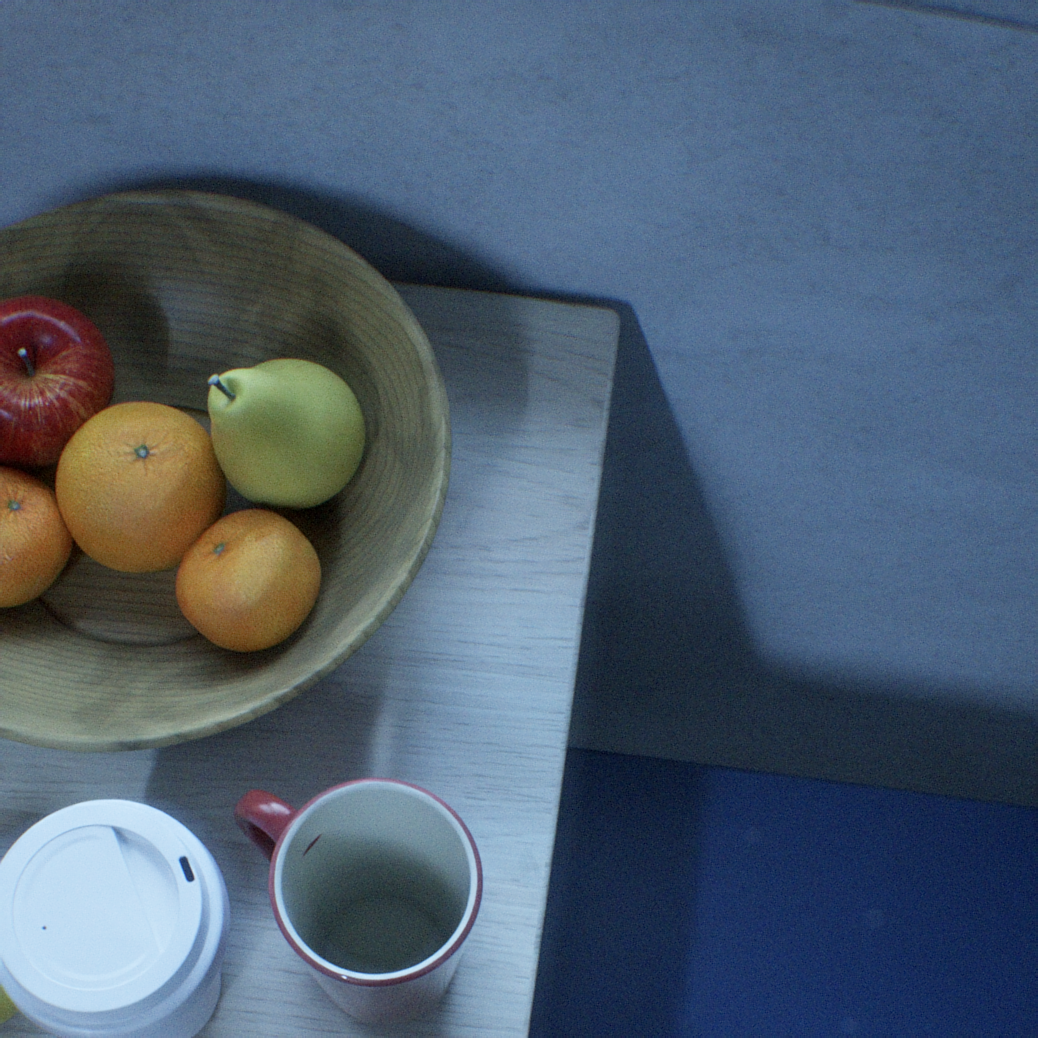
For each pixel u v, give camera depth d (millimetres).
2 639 732
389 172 764
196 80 718
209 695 711
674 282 813
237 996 709
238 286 763
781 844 1027
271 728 746
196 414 783
